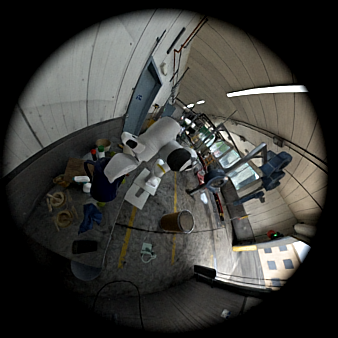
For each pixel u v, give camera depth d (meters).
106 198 0.277
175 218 1.103
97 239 0.291
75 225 0.250
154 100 1.609
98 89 0.279
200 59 0.722
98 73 0.182
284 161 0.578
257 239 1.546
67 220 0.225
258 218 2.045
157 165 0.770
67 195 0.301
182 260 1.027
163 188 2.069
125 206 1.245
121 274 0.481
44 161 0.157
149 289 0.441
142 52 0.239
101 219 0.384
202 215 2.281
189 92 3.278
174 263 0.929
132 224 1.114
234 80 0.725
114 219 0.444
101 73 0.197
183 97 4.981
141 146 0.195
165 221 1.281
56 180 0.230
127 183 0.693
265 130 1.028
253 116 1.149
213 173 1.475
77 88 0.151
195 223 1.897
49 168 0.201
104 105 0.447
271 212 1.556
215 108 2.902
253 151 1.081
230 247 1.948
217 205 3.369
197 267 0.853
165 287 0.528
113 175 0.161
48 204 0.173
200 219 2.109
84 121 0.356
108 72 0.228
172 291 0.449
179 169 0.251
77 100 0.202
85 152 0.540
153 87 1.247
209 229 2.030
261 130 1.203
